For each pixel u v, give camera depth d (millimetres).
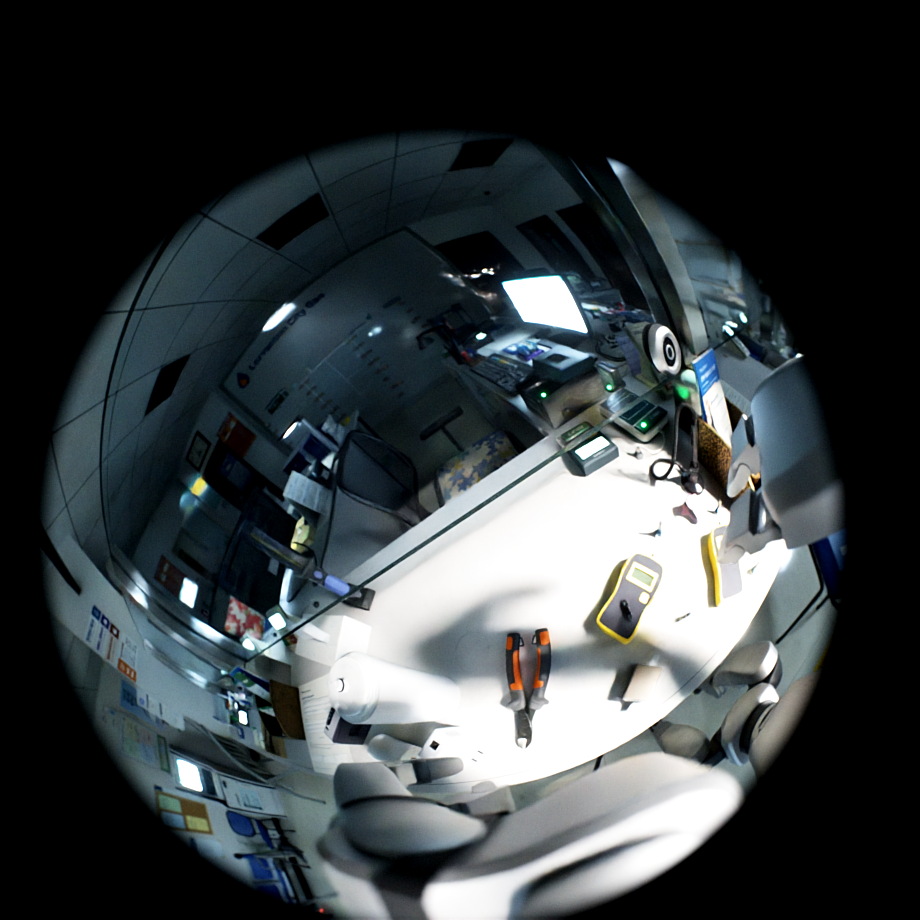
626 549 345
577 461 453
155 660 540
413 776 125
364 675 261
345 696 258
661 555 298
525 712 299
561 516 450
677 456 332
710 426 201
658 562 277
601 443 432
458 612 476
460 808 68
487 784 100
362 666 272
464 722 348
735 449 63
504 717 321
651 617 268
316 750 444
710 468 255
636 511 359
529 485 529
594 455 429
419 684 315
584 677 290
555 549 427
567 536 425
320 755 429
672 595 258
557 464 512
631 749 488
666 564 286
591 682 279
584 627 332
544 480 513
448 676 415
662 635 242
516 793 639
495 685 362
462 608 476
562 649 334
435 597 524
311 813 830
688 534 273
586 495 437
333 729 368
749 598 124
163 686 481
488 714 337
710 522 243
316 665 625
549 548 435
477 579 490
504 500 549
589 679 283
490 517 548
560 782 577
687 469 299
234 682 929
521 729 285
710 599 200
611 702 240
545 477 515
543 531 459
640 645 260
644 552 322
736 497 191
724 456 192
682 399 274
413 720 299
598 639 308
